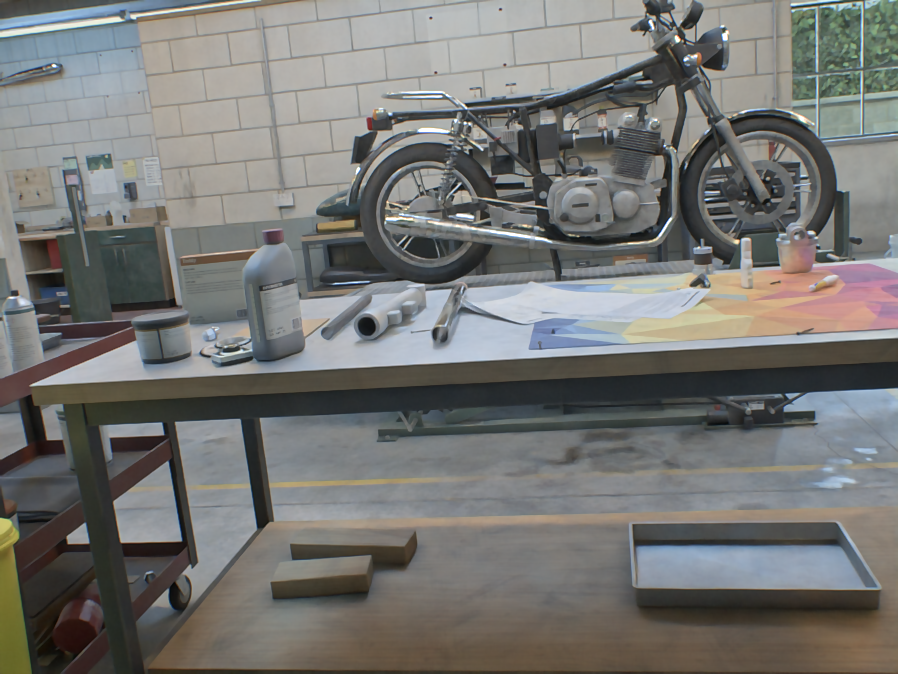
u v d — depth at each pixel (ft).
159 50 19.571
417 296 6.028
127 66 28.381
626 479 9.842
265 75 19.329
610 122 18.430
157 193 29.196
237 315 6.438
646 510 8.947
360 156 12.309
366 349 4.904
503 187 12.436
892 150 25.430
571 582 5.911
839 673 4.657
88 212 29.733
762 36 17.608
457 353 4.573
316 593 6.048
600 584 5.846
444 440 11.870
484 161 19.016
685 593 5.431
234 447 12.456
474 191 12.100
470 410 12.075
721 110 18.051
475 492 9.879
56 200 29.815
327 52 19.009
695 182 11.626
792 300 5.138
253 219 20.116
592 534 6.625
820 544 6.098
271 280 4.764
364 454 11.596
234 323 6.293
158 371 4.838
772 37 17.595
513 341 4.744
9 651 4.328
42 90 29.011
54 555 7.894
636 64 11.508
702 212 11.718
